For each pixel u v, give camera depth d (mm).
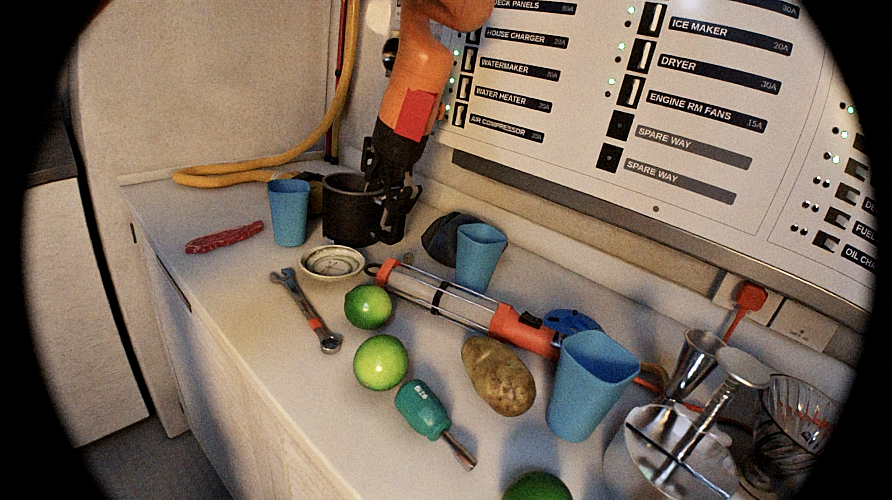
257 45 841
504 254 711
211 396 653
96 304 819
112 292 992
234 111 866
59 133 837
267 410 415
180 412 1063
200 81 778
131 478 920
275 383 364
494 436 353
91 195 741
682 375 353
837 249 342
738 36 356
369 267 544
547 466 331
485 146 599
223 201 716
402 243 682
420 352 440
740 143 384
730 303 518
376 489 289
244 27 800
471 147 616
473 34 544
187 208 664
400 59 431
